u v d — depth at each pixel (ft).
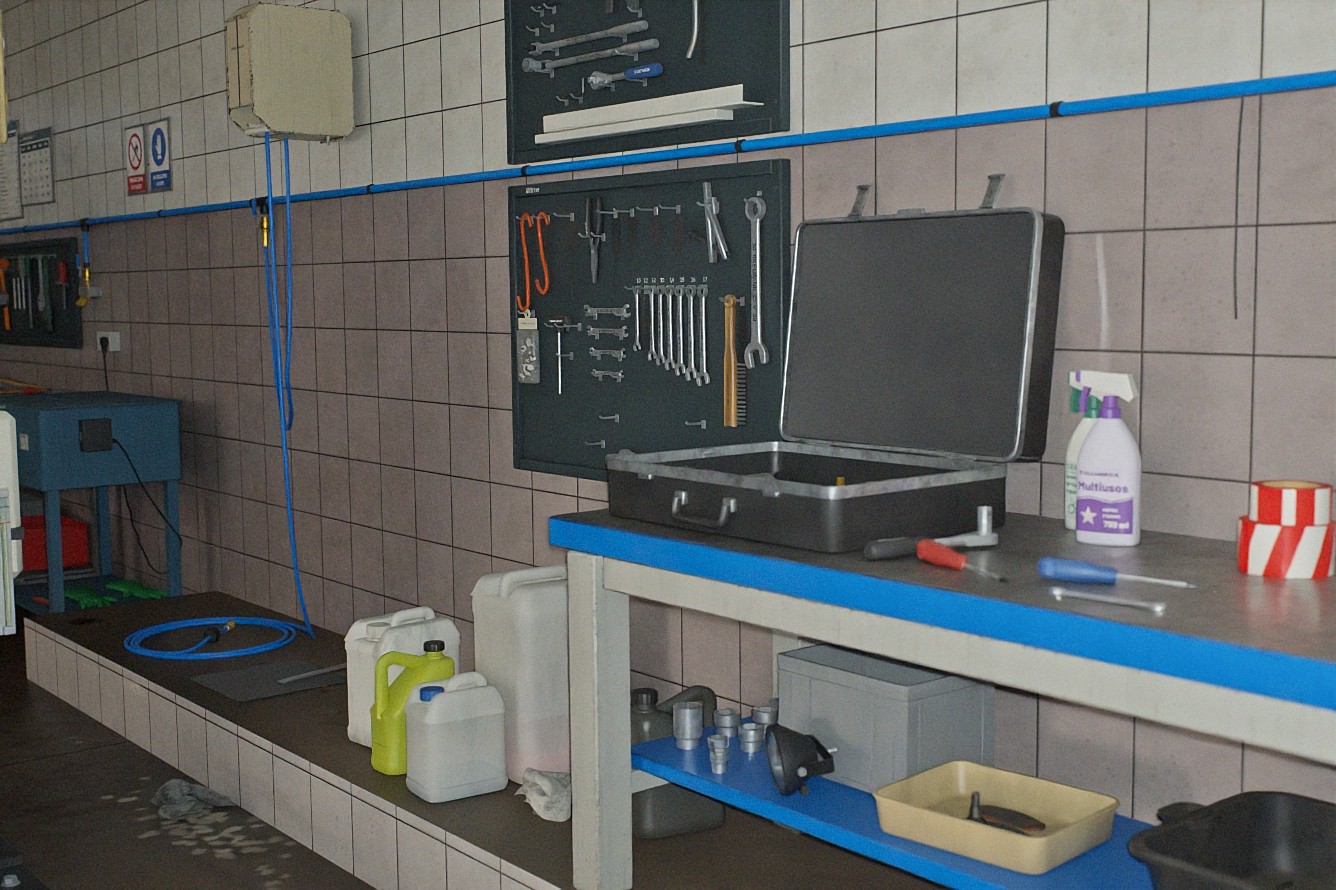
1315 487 7.028
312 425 16.203
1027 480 9.057
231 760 12.857
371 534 15.364
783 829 10.133
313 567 16.420
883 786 7.940
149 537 20.064
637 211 11.634
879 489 7.857
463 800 10.775
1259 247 7.826
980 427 8.794
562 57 12.235
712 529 8.388
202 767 13.359
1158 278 8.288
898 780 8.034
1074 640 6.292
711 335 11.076
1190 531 8.245
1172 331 8.245
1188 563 7.372
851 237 9.656
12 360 24.072
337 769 11.503
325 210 15.639
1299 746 5.597
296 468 16.570
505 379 13.291
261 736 12.381
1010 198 9.009
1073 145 8.647
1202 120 8.022
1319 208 7.568
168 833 12.167
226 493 18.052
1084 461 7.924
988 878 7.210
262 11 14.181
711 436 11.154
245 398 17.456
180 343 18.807
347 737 12.326
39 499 22.505
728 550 7.935
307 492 16.405
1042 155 8.813
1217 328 8.039
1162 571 7.174
